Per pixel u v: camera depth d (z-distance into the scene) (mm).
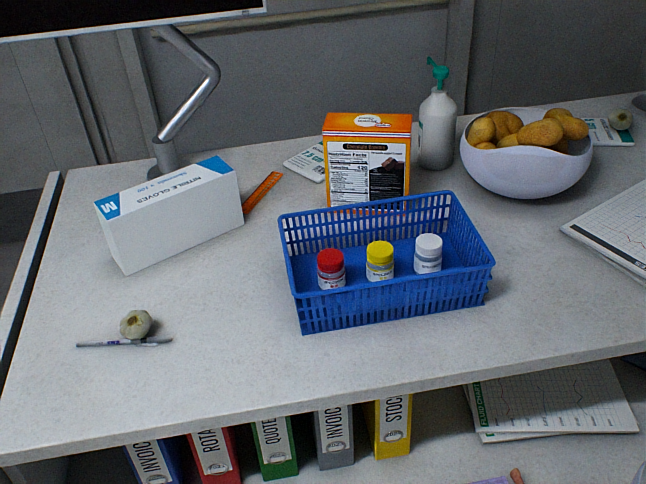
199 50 1167
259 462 973
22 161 2653
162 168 1262
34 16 1012
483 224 1103
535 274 993
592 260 1011
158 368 886
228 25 2503
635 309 920
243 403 829
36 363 908
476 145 1119
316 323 906
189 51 1156
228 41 2620
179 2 1037
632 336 880
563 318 915
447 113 1173
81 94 2565
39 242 1150
